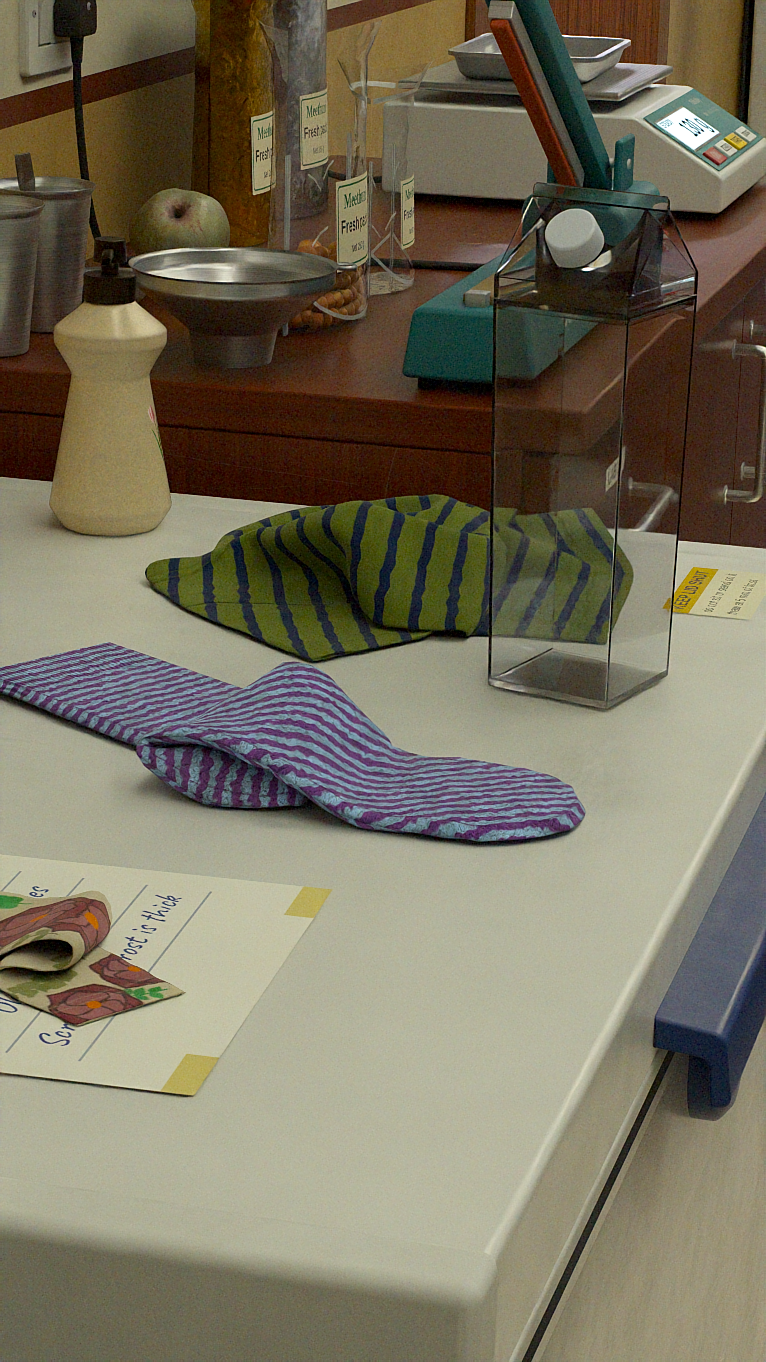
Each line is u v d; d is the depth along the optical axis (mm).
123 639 1631
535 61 2016
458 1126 1075
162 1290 988
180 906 1263
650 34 4610
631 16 4610
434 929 1250
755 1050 1637
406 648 1629
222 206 2463
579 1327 1189
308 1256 978
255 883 1290
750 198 2828
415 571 1667
